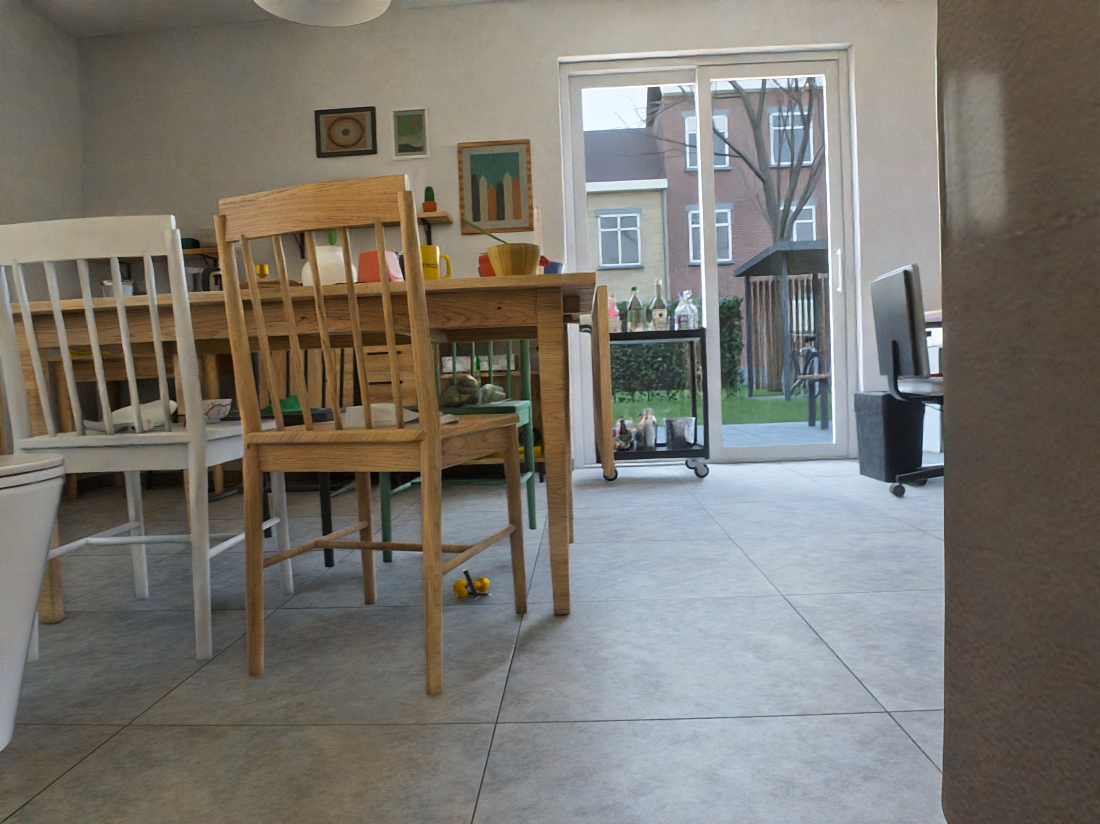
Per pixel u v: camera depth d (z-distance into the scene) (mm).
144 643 1554
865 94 3916
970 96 325
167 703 1248
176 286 1408
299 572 2113
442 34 3993
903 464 3216
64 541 2667
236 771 1018
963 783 350
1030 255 309
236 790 968
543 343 1599
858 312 4025
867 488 3123
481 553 2261
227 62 4051
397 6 3964
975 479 337
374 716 1179
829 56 3989
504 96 3999
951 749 355
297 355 1315
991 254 323
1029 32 302
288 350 2571
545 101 3991
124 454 1470
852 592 1714
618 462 4227
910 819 844
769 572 1917
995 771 336
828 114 4019
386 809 916
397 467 1289
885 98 3913
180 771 1020
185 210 4109
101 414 4198
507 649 1453
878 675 1249
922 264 3955
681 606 1673
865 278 3972
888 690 1189
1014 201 313
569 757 1028
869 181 3942
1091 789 300
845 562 1977
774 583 1817
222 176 4089
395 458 1289
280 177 4076
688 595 1753
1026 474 316
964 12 325
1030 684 320
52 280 1406
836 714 1117
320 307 1279
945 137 338
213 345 2358
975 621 341
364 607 1760
